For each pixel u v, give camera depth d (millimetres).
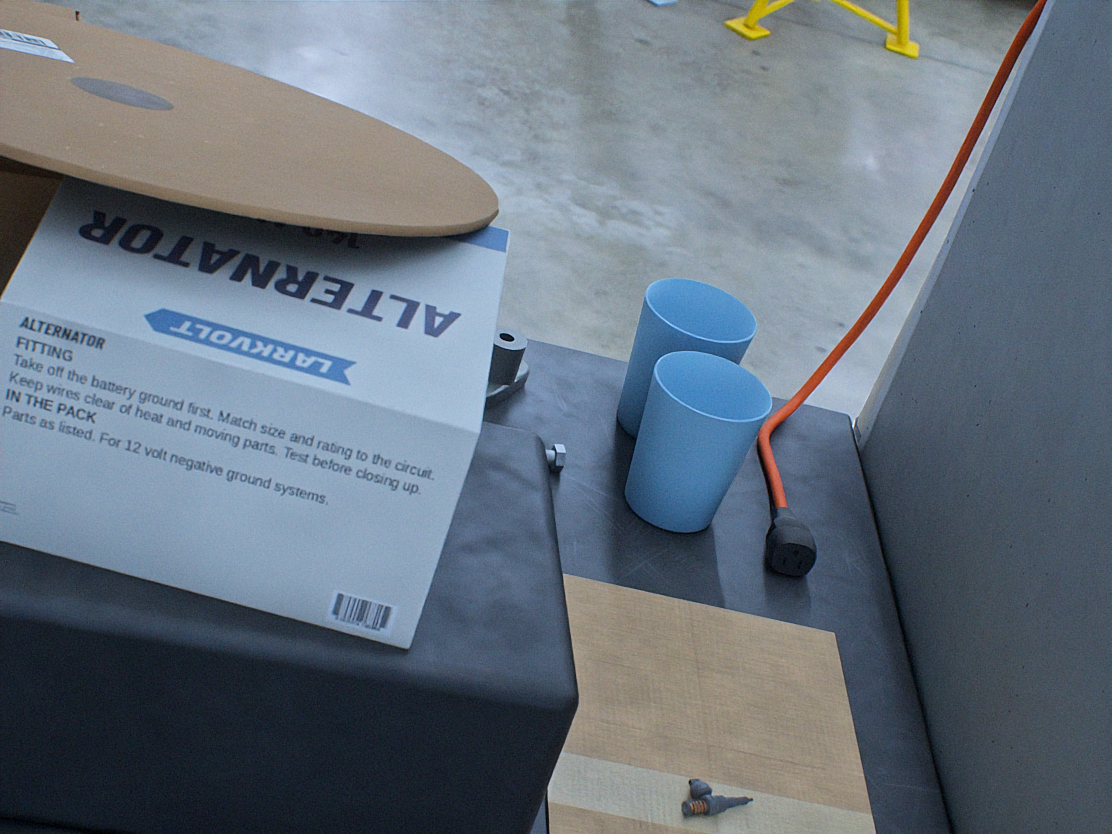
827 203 4665
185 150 1292
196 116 1395
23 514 1231
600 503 1715
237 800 1290
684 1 5331
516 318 3939
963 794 1540
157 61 1536
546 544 1382
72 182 1280
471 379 1232
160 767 1273
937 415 1751
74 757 1264
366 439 1198
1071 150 1609
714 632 1616
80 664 1231
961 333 1740
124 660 1232
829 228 4573
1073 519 1467
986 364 1675
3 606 1209
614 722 1505
